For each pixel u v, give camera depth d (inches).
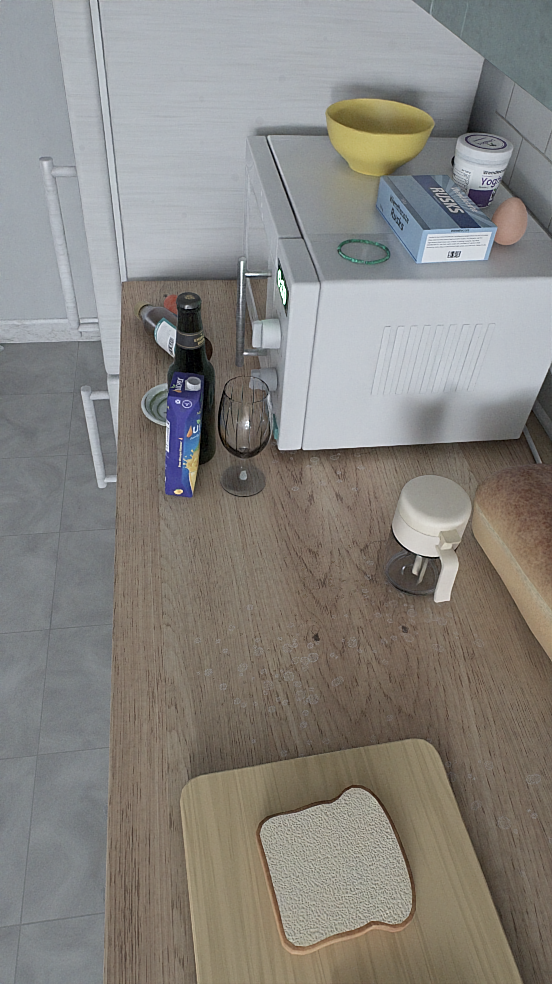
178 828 23.04
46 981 48.80
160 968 20.29
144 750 24.83
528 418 39.89
